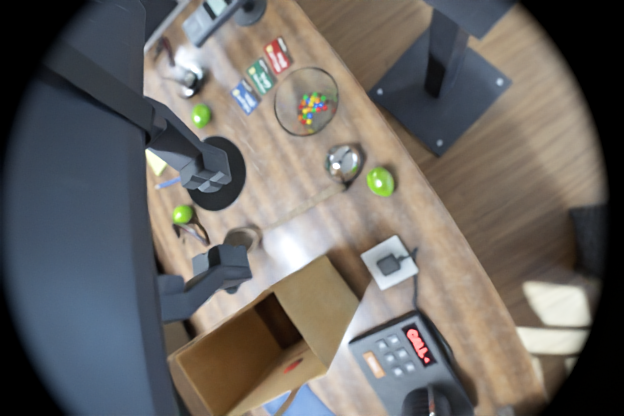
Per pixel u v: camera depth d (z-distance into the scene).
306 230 0.620
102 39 0.080
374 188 0.518
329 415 0.626
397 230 0.547
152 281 0.068
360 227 0.574
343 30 1.444
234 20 0.655
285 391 0.376
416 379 0.521
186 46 0.718
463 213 1.294
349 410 0.609
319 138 0.594
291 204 0.629
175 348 1.748
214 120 0.695
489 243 1.257
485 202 1.253
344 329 0.448
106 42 0.081
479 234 1.272
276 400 0.679
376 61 1.394
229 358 0.532
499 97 1.192
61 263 0.051
